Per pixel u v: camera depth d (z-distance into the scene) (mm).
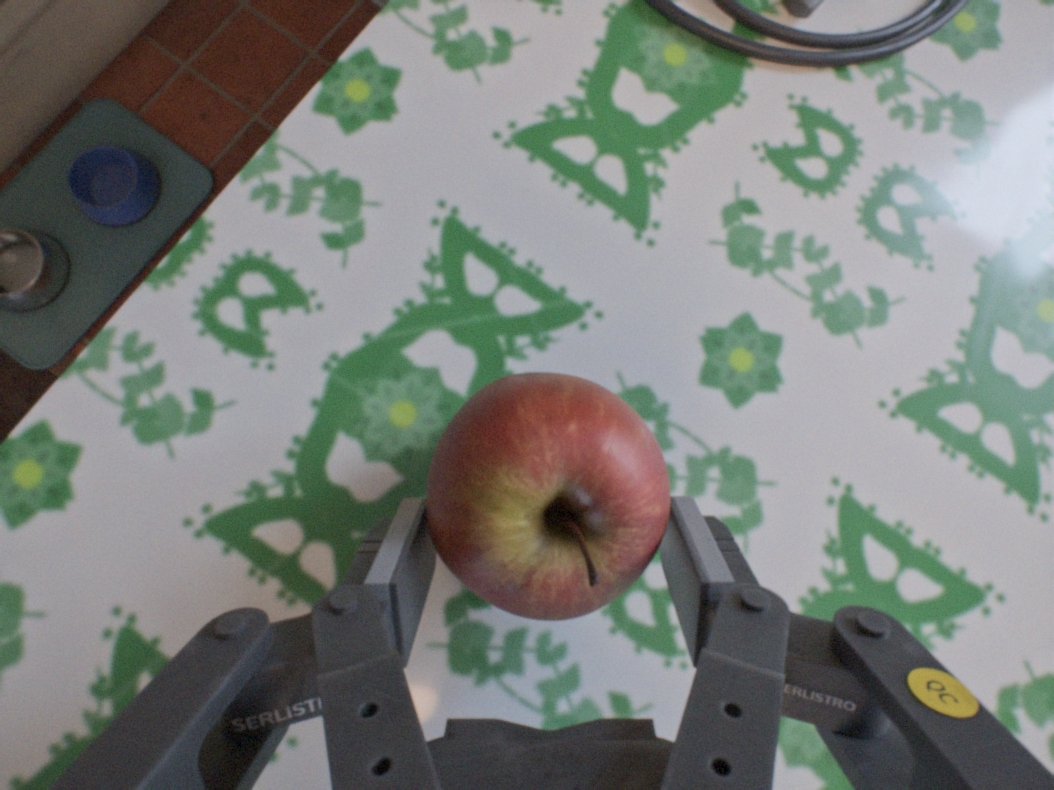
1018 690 178
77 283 939
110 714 161
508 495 116
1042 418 190
